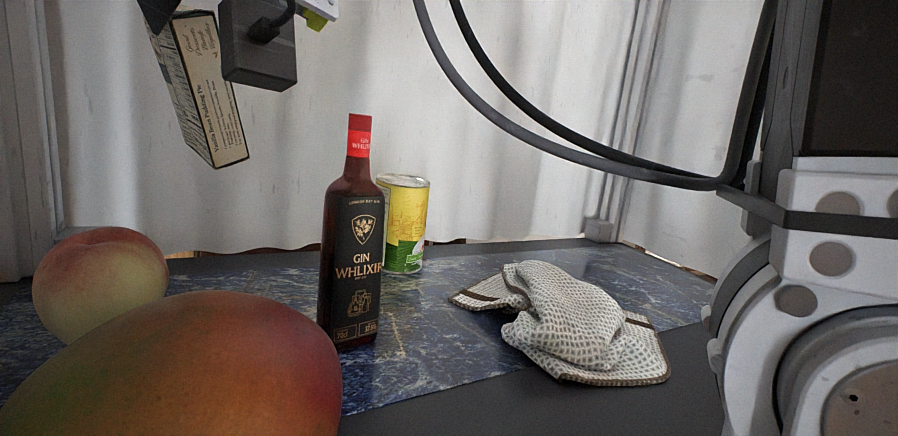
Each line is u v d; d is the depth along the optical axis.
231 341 0.184
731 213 0.706
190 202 0.502
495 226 0.759
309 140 0.555
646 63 0.776
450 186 0.675
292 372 0.191
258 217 0.544
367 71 0.561
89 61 0.425
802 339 0.119
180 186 0.490
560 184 0.812
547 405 0.336
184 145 0.485
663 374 0.395
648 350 0.407
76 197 0.448
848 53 0.105
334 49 0.552
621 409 0.345
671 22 0.796
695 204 0.750
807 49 0.116
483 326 0.441
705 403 0.372
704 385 0.399
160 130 0.460
